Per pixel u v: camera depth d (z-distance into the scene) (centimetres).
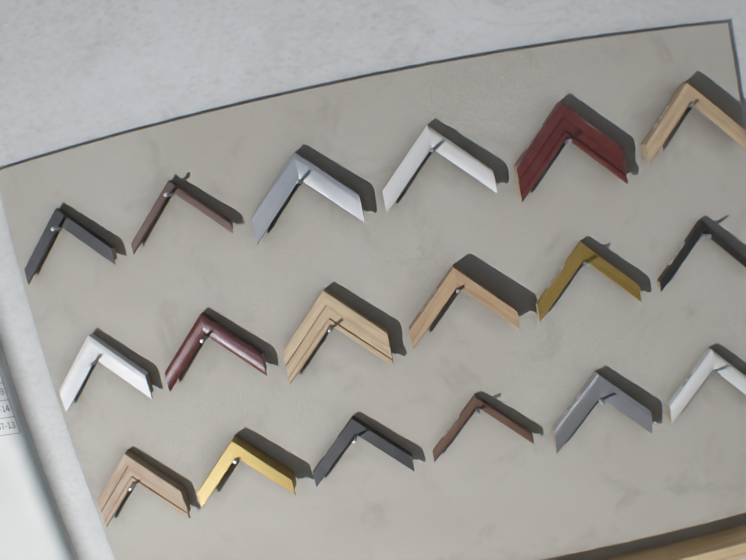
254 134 107.9
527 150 104.5
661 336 113.0
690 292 111.1
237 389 117.9
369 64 105.9
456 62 104.2
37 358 119.5
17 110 109.2
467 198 109.0
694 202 107.6
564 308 112.6
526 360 114.9
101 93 108.2
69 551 129.0
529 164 104.9
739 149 105.2
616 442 117.8
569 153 106.7
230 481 122.2
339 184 106.9
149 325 115.9
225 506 123.5
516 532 122.6
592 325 113.0
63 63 107.2
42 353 119.3
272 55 106.1
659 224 108.7
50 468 124.8
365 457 120.0
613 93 104.2
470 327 113.9
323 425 118.9
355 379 116.7
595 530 122.0
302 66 106.3
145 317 115.6
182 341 116.3
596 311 112.5
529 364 115.0
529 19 103.2
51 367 118.5
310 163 106.6
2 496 126.8
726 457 117.9
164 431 120.4
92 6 104.8
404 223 110.3
